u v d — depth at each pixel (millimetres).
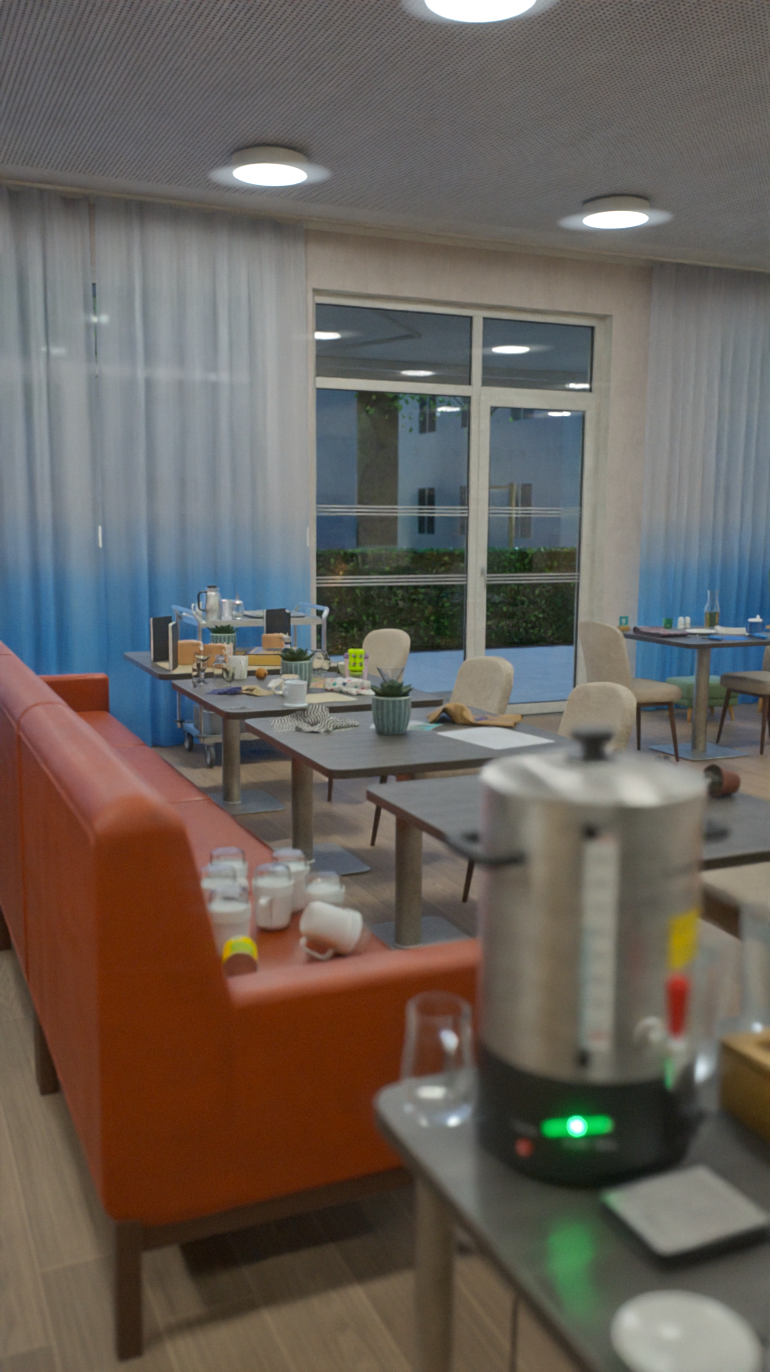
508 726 3978
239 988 2076
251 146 5917
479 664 5175
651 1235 1148
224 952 2582
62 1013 2381
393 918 4286
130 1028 1967
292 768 4866
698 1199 1209
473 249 7875
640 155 6023
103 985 1944
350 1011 2130
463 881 4726
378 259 7614
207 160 6158
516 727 4000
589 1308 1073
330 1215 2475
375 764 3387
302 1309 2185
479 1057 1334
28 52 4758
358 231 7517
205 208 7109
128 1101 1984
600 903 1203
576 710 4457
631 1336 1018
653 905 1213
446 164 6188
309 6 4297
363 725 4014
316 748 3612
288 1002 2077
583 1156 1242
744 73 4920
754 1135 1374
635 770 1260
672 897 1225
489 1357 2067
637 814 1192
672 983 1178
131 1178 2007
